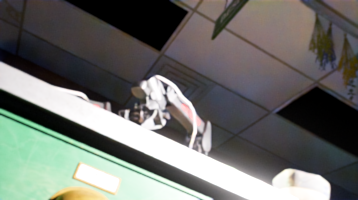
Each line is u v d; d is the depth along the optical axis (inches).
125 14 114.26
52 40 133.11
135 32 119.72
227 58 120.48
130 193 22.32
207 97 140.08
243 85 129.69
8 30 134.09
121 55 131.29
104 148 23.15
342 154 151.02
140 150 22.95
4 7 124.55
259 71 122.09
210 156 151.90
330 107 128.30
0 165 19.60
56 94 21.91
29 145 20.78
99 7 114.31
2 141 20.19
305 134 145.40
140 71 136.31
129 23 117.03
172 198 23.49
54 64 144.91
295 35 106.51
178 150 24.21
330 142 145.41
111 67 138.27
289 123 141.85
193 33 114.84
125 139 22.73
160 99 45.77
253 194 25.49
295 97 127.91
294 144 152.96
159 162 24.16
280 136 150.47
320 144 148.71
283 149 158.02
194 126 50.38
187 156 24.33
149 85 44.56
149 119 40.79
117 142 23.16
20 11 124.39
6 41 139.74
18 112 21.77
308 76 118.71
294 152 158.01
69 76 149.35
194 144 52.52
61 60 141.73
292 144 153.30
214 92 136.62
